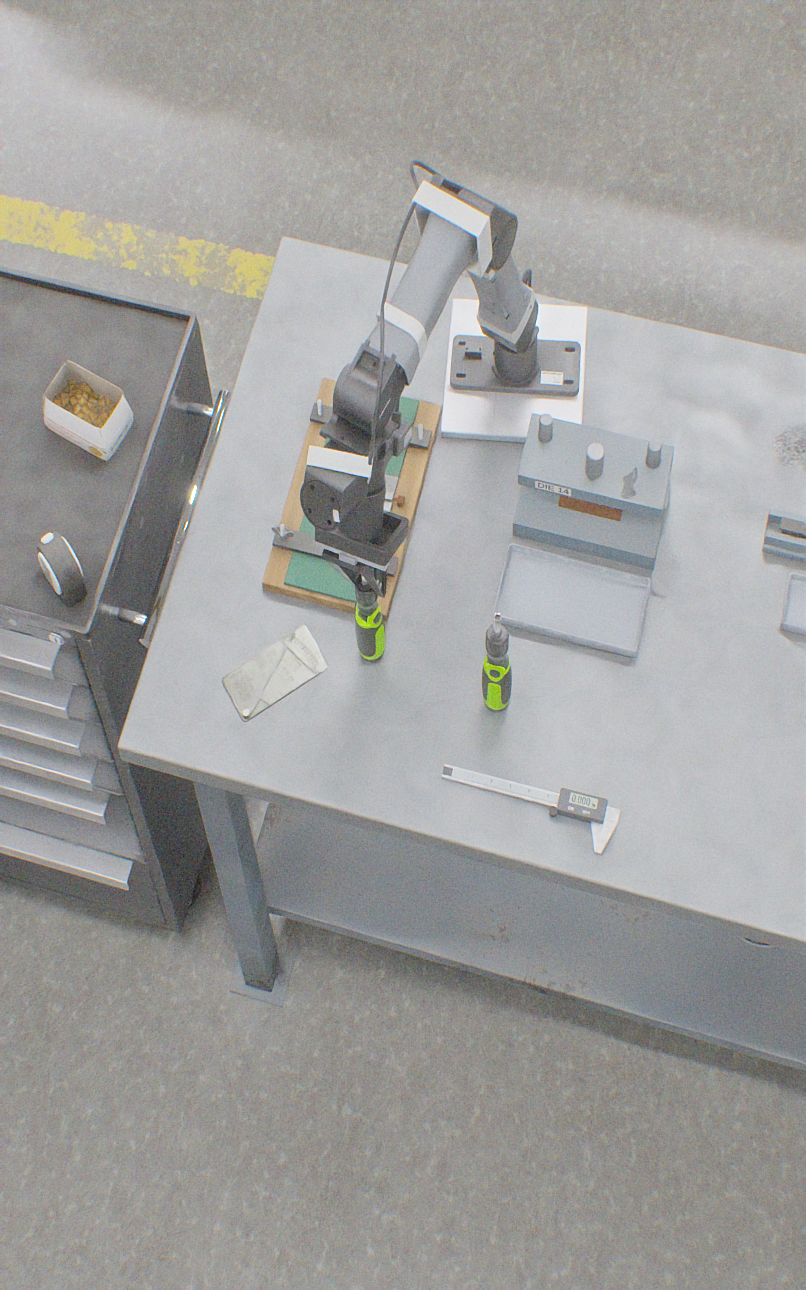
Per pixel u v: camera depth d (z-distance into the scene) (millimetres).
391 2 4198
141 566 2548
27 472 2504
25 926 3262
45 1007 3195
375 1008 3166
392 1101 3095
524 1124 3067
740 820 2300
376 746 2368
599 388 2595
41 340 2601
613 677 2395
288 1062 3132
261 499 2540
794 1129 3043
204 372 2680
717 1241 2970
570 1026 3137
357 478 2126
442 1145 3058
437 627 2440
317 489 2123
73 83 4135
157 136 4055
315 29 4173
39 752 2674
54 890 3129
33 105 4112
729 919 2246
